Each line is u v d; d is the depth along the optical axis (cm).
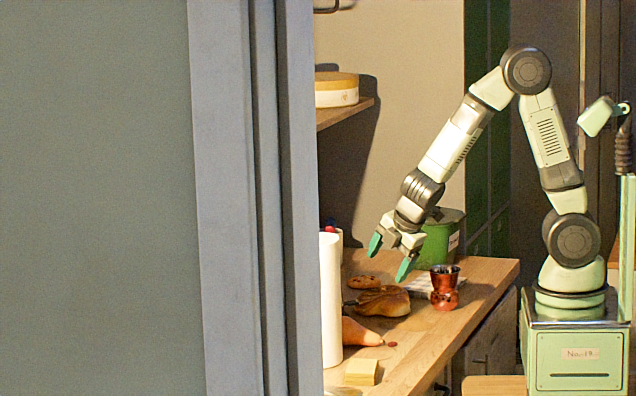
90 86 132.6
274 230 131.7
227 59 124.8
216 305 131.2
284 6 128.3
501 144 414.7
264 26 126.5
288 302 135.4
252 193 127.6
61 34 132.5
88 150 134.4
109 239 135.9
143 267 135.1
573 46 478.4
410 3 367.4
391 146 378.9
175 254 133.4
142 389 138.6
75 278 138.5
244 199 127.4
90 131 133.8
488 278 350.6
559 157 269.2
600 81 517.3
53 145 135.8
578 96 481.9
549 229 271.8
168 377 137.0
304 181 138.7
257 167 127.9
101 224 135.8
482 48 385.0
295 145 132.6
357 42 375.5
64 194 136.6
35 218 138.6
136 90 130.9
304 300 137.3
